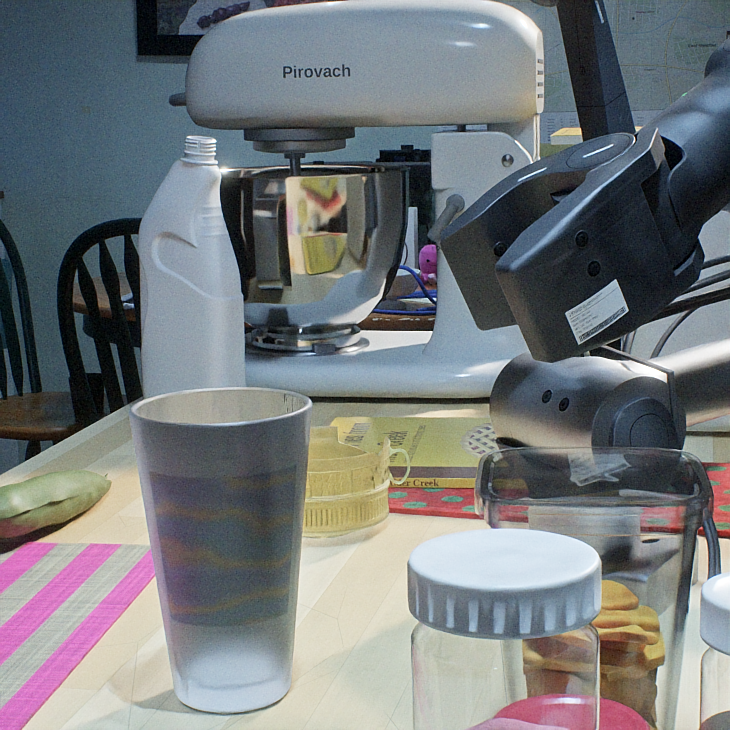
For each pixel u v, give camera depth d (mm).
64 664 779
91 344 4461
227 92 1441
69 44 4309
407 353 1478
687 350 892
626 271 789
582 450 813
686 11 3932
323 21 1417
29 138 4387
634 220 788
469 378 1396
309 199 1403
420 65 1401
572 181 813
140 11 4217
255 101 1437
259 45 1427
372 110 1419
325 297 1442
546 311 774
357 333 1518
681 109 843
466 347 1444
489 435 1224
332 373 1419
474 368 1402
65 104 4344
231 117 1447
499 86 1395
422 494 1083
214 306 1289
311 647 801
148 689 750
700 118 834
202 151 1283
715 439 1246
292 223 1407
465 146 1419
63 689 752
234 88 1439
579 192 779
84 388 2964
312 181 1400
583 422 810
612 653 637
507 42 1389
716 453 1199
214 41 1441
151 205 1308
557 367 859
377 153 4175
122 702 734
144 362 1336
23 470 1199
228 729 700
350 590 891
